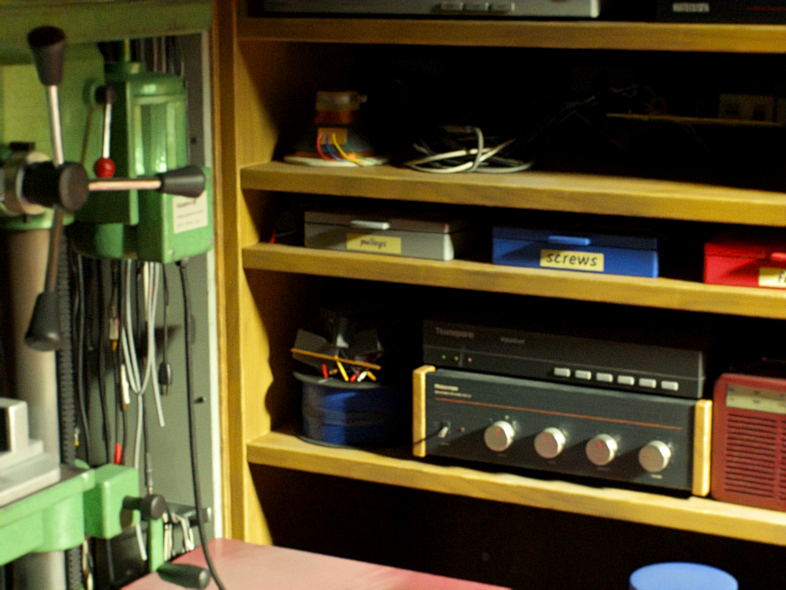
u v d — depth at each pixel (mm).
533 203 1657
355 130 1824
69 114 1356
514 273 1680
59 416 1408
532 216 1761
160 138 1464
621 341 1677
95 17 1332
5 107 1297
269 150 1857
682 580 1537
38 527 1398
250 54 1807
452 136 1938
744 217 1562
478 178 1712
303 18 1760
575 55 1976
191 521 1889
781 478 1618
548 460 1718
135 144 1431
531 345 1722
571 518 2086
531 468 1768
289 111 1887
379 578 1741
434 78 1954
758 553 1982
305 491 1993
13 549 1372
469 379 1742
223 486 1875
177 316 1848
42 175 1270
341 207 1829
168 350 1861
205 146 1793
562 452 1710
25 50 1314
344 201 1872
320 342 1849
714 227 1793
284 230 1847
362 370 1904
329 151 1802
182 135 1488
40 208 1301
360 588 1714
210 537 1880
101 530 1423
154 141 1462
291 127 1894
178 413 1870
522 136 2025
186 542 1857
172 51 1789
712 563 2010
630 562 2059
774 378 1616
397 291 2063
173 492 1893
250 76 1811
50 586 1431
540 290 1670
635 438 1672
